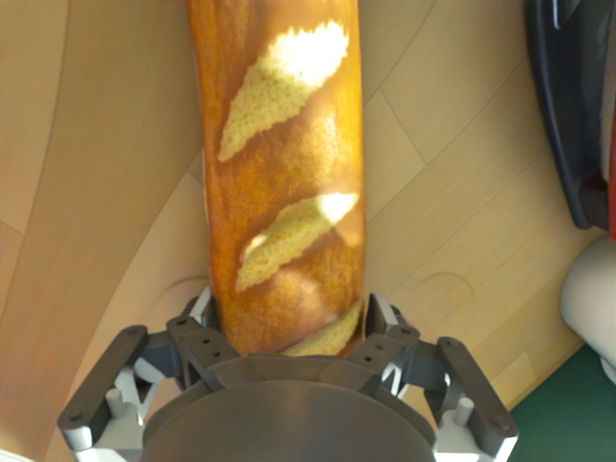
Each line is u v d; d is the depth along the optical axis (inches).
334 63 3.59
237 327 5.95
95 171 4.62
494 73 5.18
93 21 3.83
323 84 3.62
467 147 5.93
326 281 5.45
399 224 6.86
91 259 5.43
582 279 8.39
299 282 5.28
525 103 5.60
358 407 2.32
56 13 3.77
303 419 2.07
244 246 4.82
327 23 3.36
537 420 13.56
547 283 8.92
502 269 8.27
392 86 4.96
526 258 8.18
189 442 2.01
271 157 3.95
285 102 3.61
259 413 2.08
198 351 3.97
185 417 2.24
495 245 7.73
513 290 8.83
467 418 4.33
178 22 3.96
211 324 5.70
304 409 2.13
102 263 5.55
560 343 10.82
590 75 5.39
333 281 5.53
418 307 8.50
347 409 2.25
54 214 4.80
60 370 6.61
